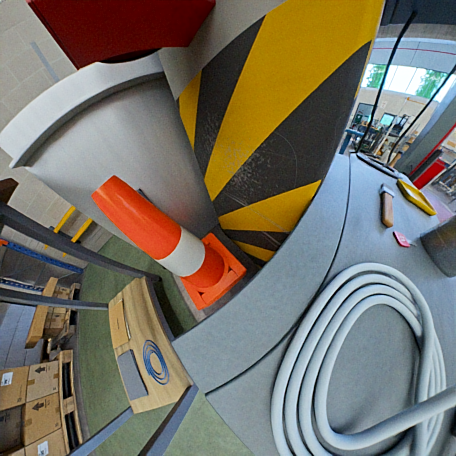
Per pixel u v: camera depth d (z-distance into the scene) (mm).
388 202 56
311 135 65
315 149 71
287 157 106
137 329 315
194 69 68
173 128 257
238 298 72
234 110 104
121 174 240
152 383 157
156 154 283
